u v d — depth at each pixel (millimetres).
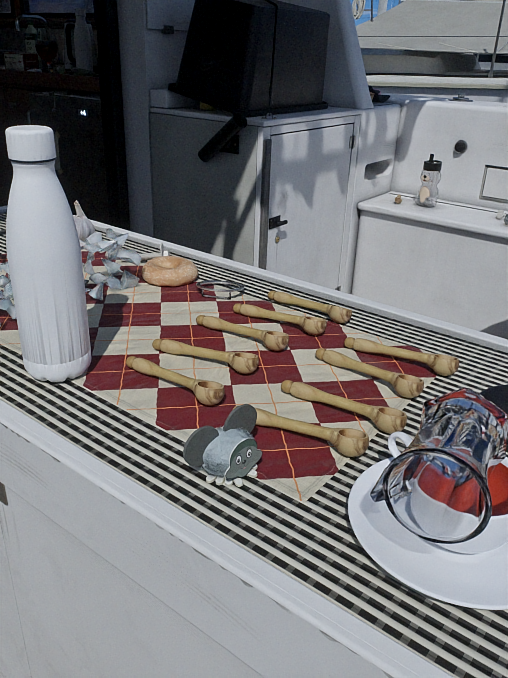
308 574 430
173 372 648
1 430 586
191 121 2016
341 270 2550
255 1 1923
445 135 2482
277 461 544
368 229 2510
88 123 2335
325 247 2385
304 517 482
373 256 2537
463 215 2334
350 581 426
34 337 621
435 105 2468
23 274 591
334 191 2313
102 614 627
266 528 470
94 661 682
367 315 849
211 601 455
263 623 422
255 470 531
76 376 656
